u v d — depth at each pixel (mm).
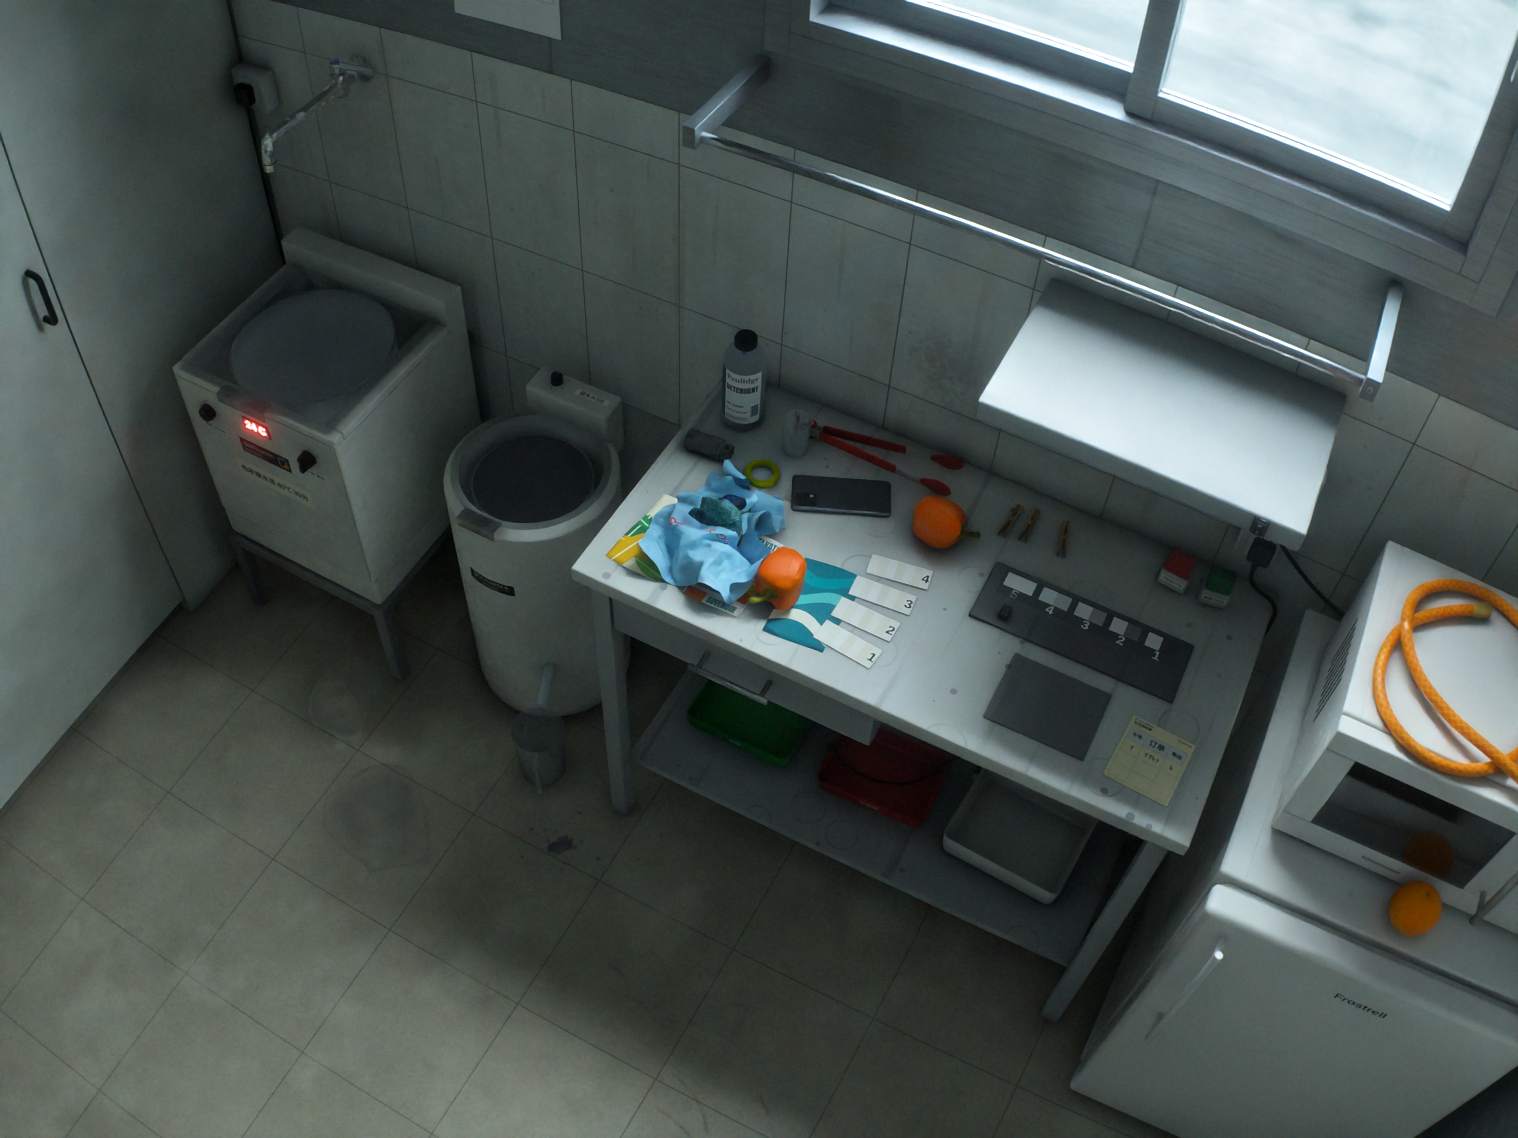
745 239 2192
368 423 2456
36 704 2647
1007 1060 2479
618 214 2289
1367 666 1683
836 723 2131
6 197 2069
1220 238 1763
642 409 2637
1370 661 1688
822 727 2687
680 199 2196
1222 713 2016
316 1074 2411
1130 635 2092
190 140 2430
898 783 2607
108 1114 2323
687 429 2336
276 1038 2449
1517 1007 1680
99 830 2695
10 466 2338
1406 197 1586
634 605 2133
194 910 2600
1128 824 1908
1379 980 1701
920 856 2521
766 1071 2458
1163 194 1760
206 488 2924
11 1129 2277
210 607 3059
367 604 2771
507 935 2607
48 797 2734
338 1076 2412
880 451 2319
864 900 2678
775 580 2063
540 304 2558
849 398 2341
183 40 2290
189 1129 2323
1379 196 1607
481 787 2805
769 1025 2514
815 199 2063
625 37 2005
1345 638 1853
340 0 2219
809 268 2171
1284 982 1800
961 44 1803
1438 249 1593
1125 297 1911
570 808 2783
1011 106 1775
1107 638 2087
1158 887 2506
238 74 2429
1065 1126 2399
